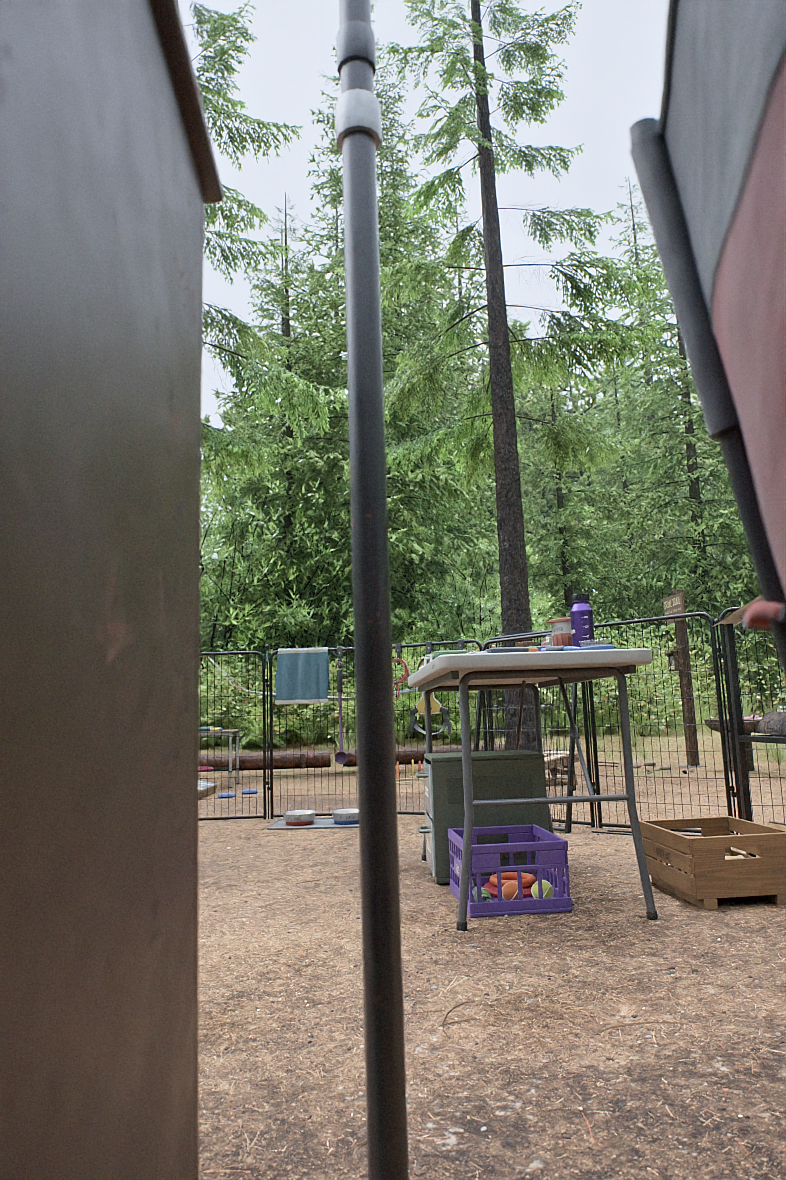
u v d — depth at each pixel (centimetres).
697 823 260.9
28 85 24.7
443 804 269.1
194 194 53.3
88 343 30.4
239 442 852.5
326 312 1449.5
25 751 23.6
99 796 30.4
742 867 221.4
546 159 962.5
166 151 44.7
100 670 31.0
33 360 24.9
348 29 73.9
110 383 33.2
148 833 37.6
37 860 24.2
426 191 1045.1
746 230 30.4
